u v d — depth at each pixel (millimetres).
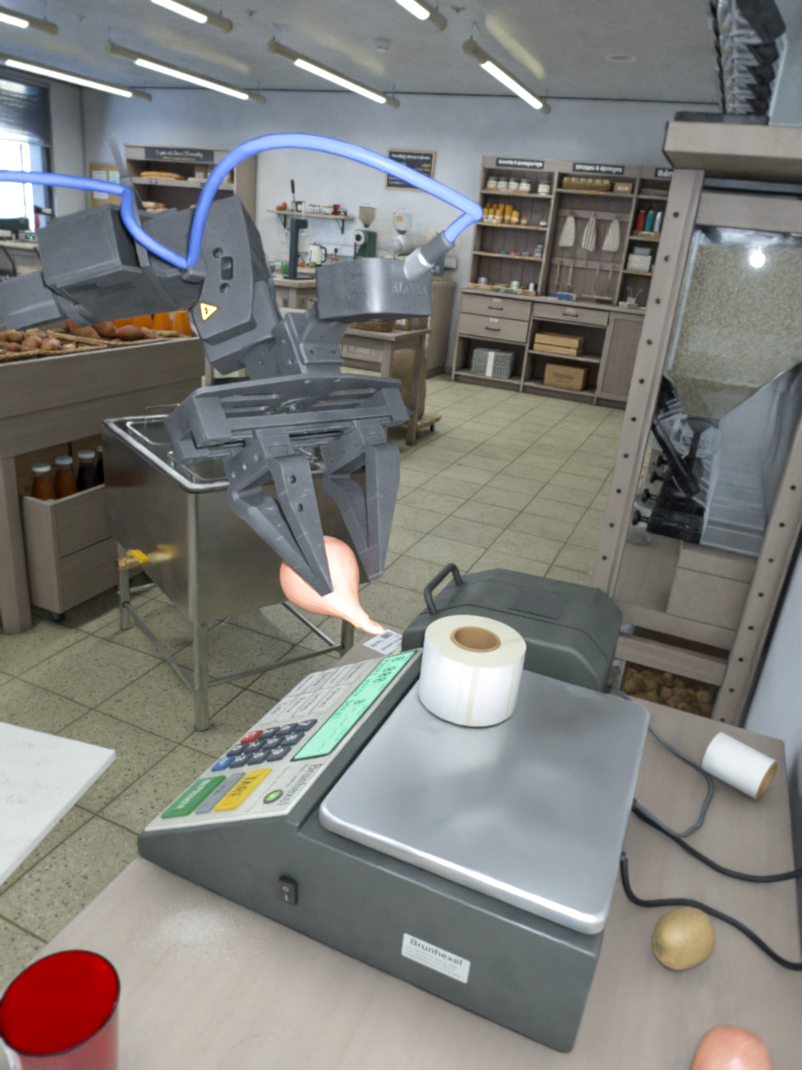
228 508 1813
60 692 2133
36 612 2532
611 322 6540
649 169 6189
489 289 6958
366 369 7476
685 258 1147
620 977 582
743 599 1311
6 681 2156
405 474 4364
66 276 405
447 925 514
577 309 6619
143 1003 527
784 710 1025
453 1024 534
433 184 322
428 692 663
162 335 2843
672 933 575
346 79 5878
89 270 404
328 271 362
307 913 568
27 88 8132
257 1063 496
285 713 753
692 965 577
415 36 4959
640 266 6494
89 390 2417
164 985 541
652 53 4776
